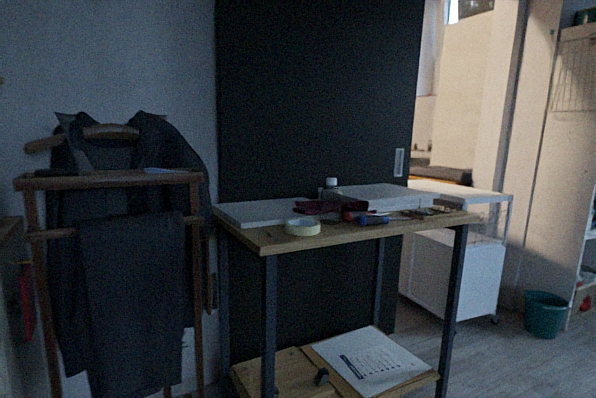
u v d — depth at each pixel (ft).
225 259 4.043
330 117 4.743
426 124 12.344
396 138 5.361
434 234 6.682
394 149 5.386
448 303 4.162
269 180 4.506
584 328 6.552
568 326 6.610
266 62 4.181
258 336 4.901
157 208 3.534
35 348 3.553
